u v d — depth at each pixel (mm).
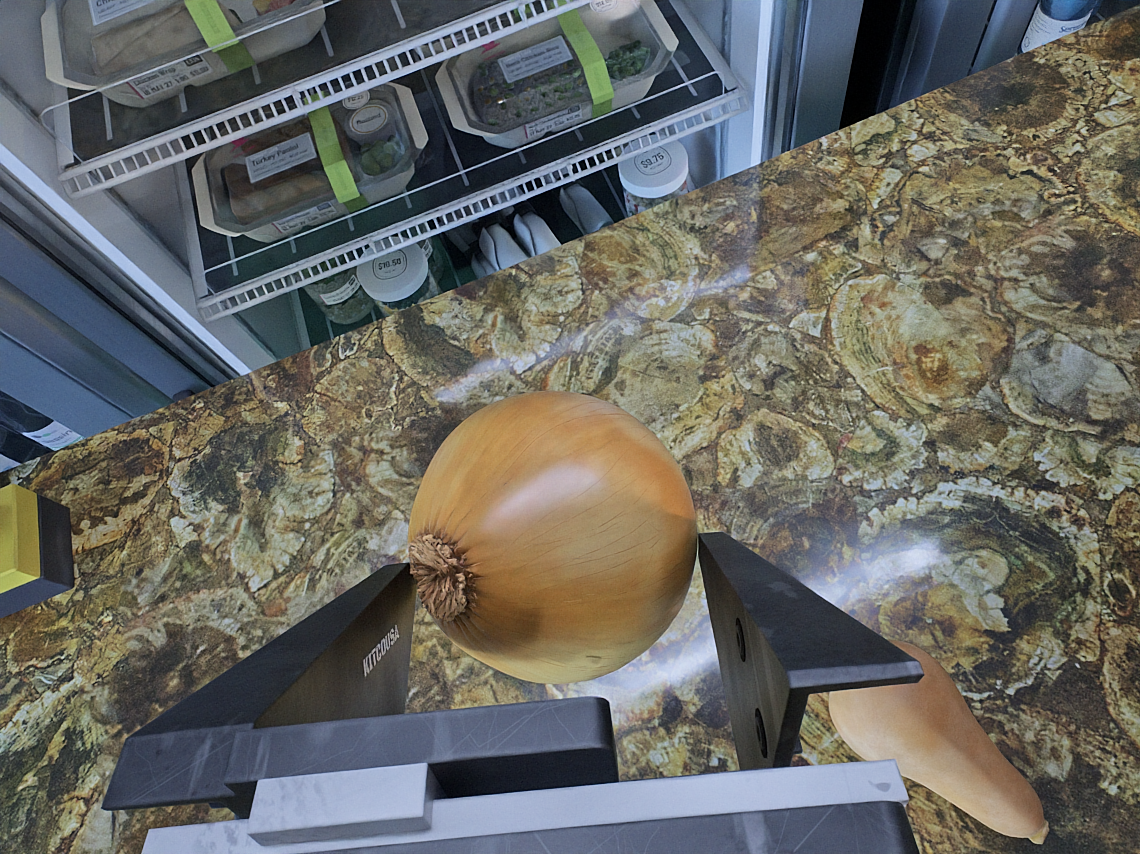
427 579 190
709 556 189
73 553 587
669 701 478
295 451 595
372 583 191
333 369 622
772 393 555
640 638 193
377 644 176
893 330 561
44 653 555
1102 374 524
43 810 509
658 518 188
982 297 562
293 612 540
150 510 592
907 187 612
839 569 496
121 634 553
